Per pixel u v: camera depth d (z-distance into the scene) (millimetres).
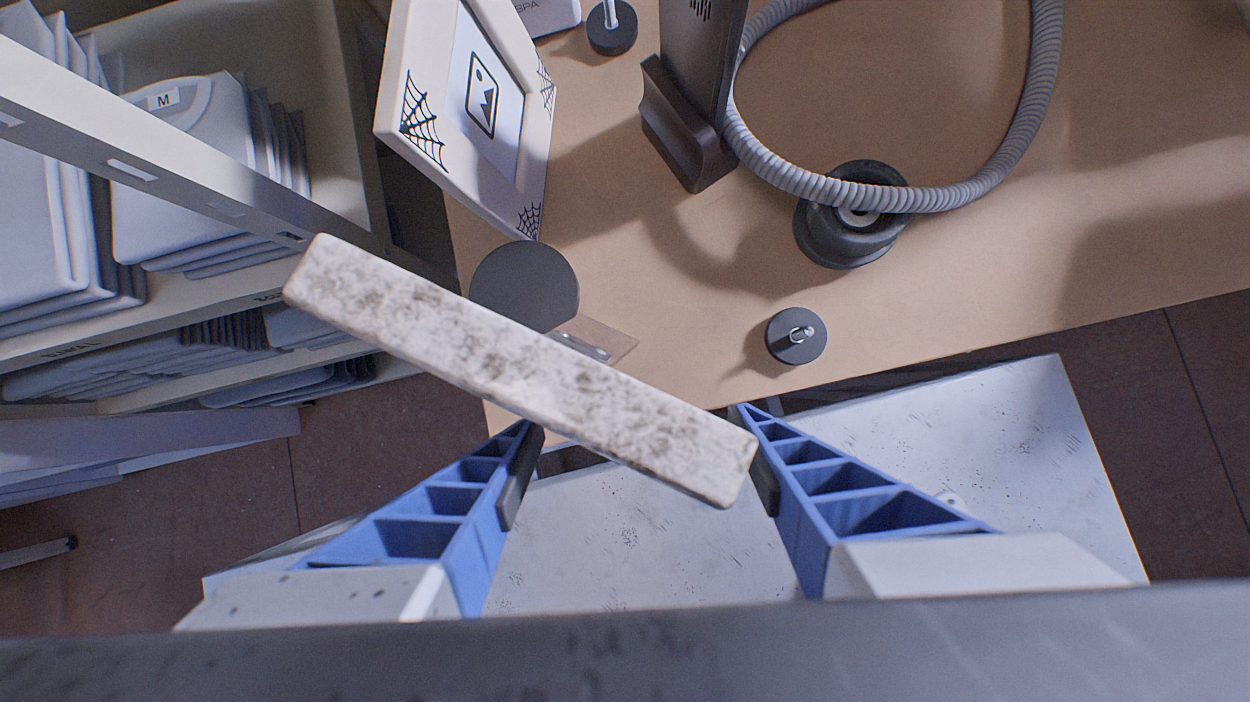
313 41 434
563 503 299
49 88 189
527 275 289
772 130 309
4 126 186
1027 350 1068
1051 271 283
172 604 1211
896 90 304
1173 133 284
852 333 291
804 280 297
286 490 1212
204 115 359
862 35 310
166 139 234
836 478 70
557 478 334
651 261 308
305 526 1197
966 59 301
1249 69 283
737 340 297
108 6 464
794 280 298
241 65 440
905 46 306
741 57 298
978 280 286
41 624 1242
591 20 319
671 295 305
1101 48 294
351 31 459
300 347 711
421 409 1199
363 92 454
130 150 215
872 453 284
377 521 62
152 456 1164
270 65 436
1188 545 996
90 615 1230
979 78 299
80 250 373
